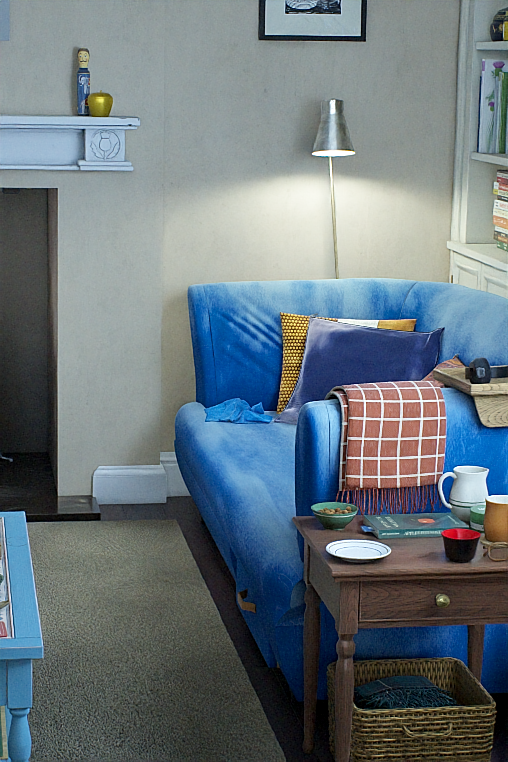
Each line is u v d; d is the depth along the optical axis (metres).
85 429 6.560
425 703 4.055
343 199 6.654
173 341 6.646
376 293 6.329
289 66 6.530
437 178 6.699
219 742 4.285
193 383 6.688
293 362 6.174
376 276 6.729
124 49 6.331
